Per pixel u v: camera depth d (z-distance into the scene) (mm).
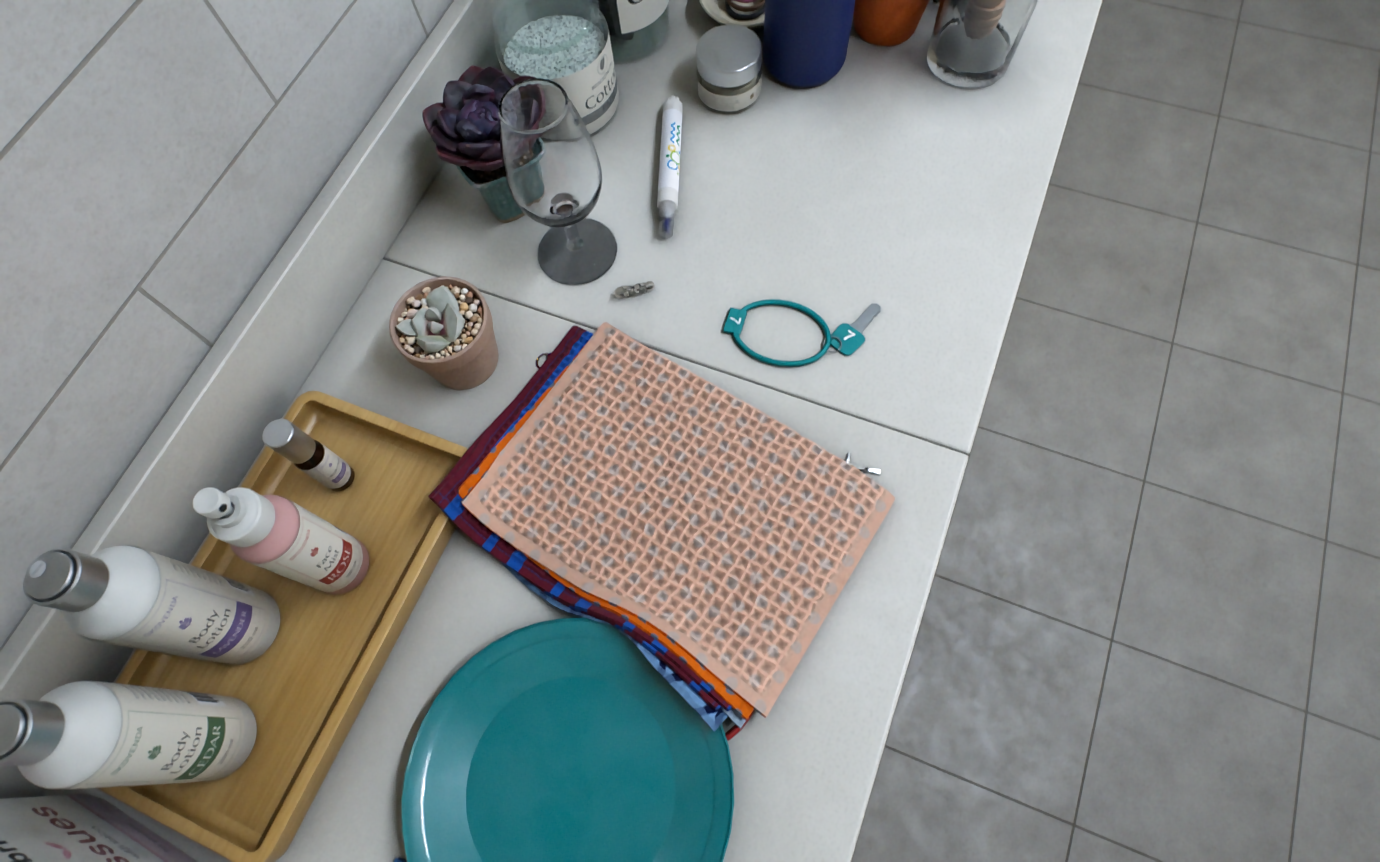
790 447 540
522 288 620
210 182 480
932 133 653
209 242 494
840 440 554
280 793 480
